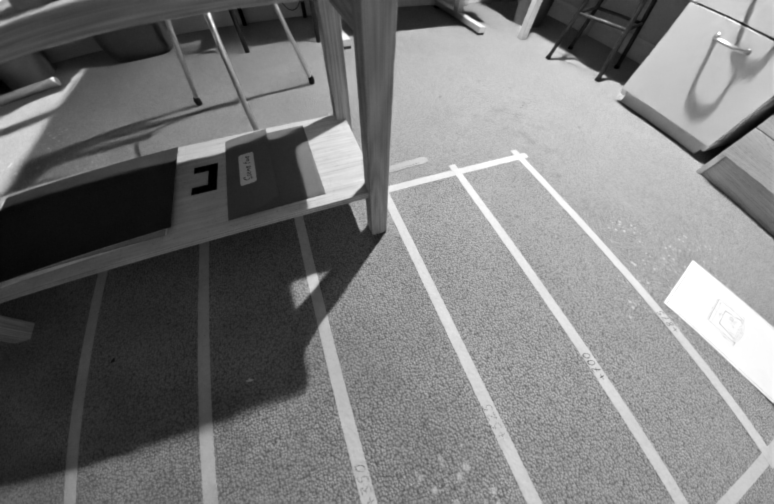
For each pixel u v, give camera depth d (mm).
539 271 546
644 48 1175
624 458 368
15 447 335
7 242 368
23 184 648
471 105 900
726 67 642
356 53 263
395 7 217
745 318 494
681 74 748
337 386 417
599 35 1345
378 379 426
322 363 436
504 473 360
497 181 691
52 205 413
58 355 418
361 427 388
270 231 581
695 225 633
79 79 993
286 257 546
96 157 710
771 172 582
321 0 375
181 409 389
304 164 484
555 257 566
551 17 1555
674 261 569
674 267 560
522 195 666
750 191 650
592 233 605
